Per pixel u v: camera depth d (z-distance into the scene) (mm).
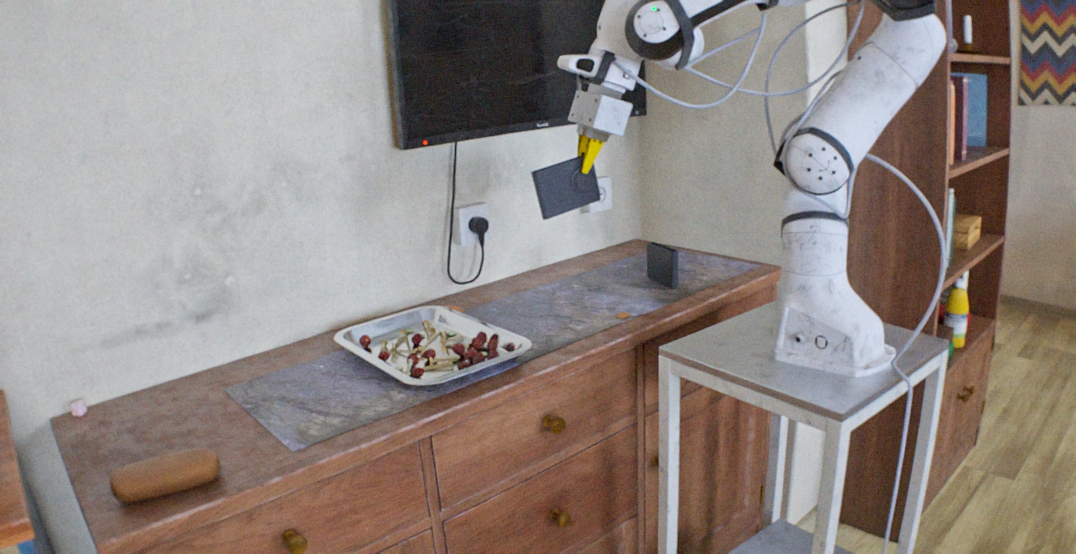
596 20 1734
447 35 1471
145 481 885
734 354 1251
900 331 1287
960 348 1988
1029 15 3067
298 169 1402
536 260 1859
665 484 1372
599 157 1941
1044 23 3017
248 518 952
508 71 1590
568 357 1303
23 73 1014
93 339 1183
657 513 1594
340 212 1480
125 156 1170
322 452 1020
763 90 1693
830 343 1165
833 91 1099
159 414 1150
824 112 1087
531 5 1598
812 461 1947
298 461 997
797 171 1080
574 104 1301
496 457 1241
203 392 1233
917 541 1881
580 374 1343
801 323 1195
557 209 1276
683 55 1134
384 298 1586
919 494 1303
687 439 1620
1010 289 3537
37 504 1136
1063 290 3294
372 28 1446
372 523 1094
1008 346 3067
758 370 1182
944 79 1526
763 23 1125
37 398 1121
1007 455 2219
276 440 1058
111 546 804
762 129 1723
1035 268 3399
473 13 1502
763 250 1804
